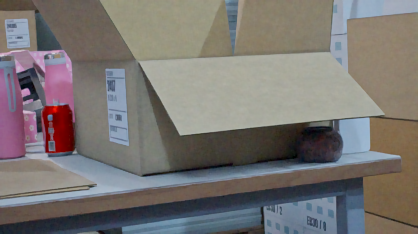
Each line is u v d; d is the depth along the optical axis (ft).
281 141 4.521
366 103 4.252
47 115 5.142
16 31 11.598
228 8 12.717
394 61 9.298
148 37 5.506
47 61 6.054
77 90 5.131
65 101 6.065
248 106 3.961
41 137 6.520
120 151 4.416
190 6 5.695
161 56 5.528
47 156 5.213
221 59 4.285
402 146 9.287
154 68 4.054
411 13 8.945
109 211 3.909
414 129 9.051
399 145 9.340
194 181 3.931
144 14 5.521
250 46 5.561
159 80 3.973
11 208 3.534
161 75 4.016
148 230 12.376
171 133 4.189
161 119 4.157
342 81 4.387
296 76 4.314
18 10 11.614
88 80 4.884
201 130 3.708
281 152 4.526
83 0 4.162
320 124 4.643
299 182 4.195
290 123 3.922
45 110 5.159
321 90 4.251
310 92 4.207
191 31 5.667
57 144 5.152
